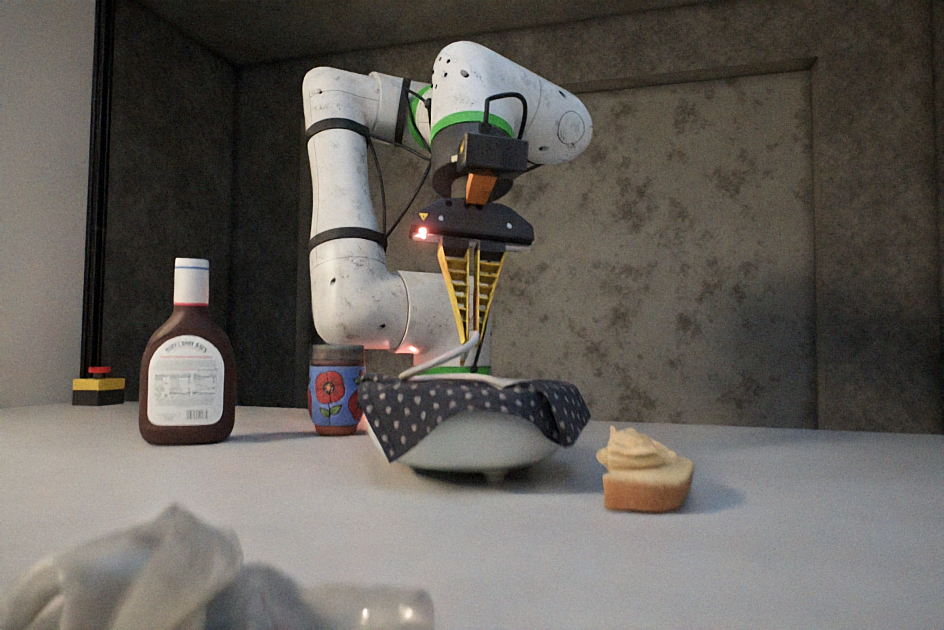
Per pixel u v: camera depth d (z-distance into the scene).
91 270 1.430
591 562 0.383
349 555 0.392
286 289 3.141
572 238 2.883
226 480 0.605
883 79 2.445
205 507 0.504
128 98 2.623
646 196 2.801
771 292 2.636
